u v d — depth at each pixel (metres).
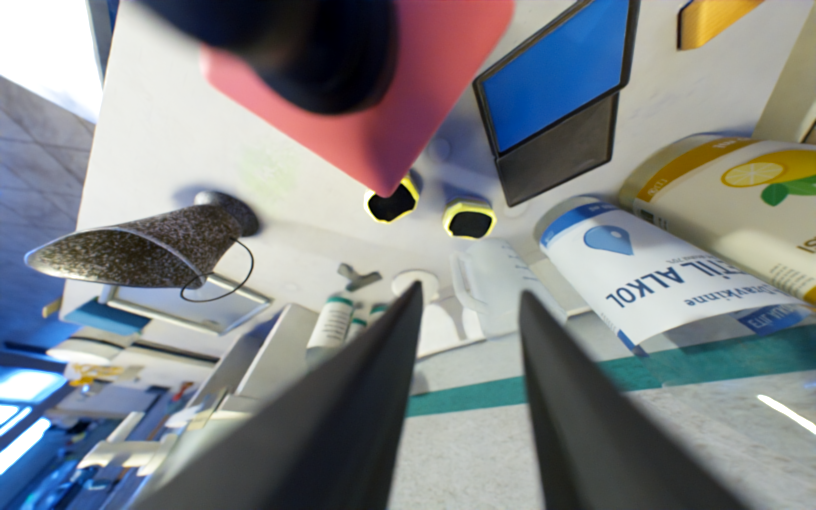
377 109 0.060
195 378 0.781
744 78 0.155
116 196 0.215
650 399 0.181
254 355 0.458
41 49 0.168
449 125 0.174
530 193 0.218
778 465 0.133
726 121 0.175
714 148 0.158
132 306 0.354
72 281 0.316
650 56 0.145
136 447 0.237
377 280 0.318
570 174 0.203
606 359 0.214
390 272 0.313
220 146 0.182
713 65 0.149
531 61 0.136
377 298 0.365
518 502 0.189
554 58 0.135
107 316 0.345
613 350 0.215
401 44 0.051
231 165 0.194
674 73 0.152
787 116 0.196
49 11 0.153
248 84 0.059
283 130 0.069
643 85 0.157
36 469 3.705
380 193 0.086
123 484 0.856
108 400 1.375
